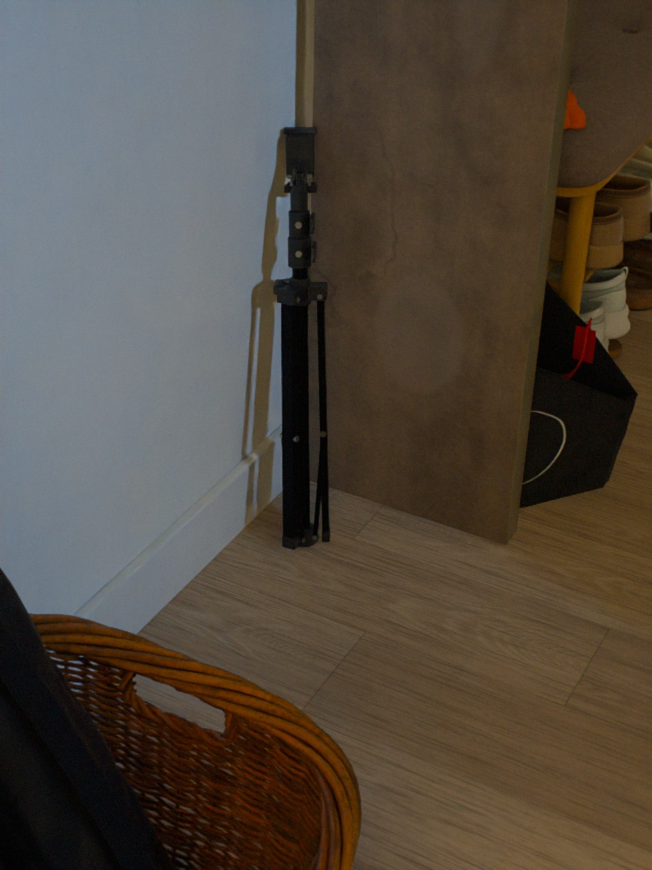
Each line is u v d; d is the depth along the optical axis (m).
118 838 1.057
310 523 1.863
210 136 1.567
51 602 1.543
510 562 1.839
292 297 1.707
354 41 1.630
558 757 1.548
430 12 1.567
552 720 1.596
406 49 1.602
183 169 1.537
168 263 1.563
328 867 1.017
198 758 1.241
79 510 1.542
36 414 1.421
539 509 1.940
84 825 1.057
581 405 1.864
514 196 1.623
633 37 2.209
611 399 1.878
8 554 1.446
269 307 1.807
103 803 1.051
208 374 1.714
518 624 1.735
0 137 1.256
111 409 1.542
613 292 2.123
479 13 1.540
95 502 1.566
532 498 1.937
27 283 1.349
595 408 1.876
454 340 1.756
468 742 1.565
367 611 1.750
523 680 1.651
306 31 1.693
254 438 1.874
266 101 1.655
